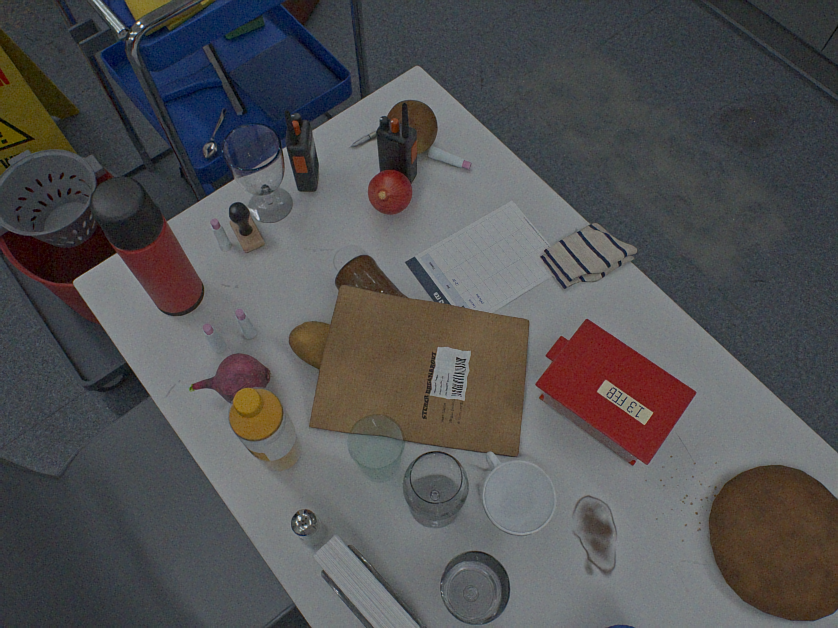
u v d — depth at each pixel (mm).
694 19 2390
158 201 1934
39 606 1010
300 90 1607
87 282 1158
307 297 1144
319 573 970
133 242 938
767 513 947
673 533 988
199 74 1613
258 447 904
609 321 1122
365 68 1542
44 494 1213
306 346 1062
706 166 2143
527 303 1136
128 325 1126
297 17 2323
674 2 2423
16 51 1882
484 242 1182
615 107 2239
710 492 1011
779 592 914
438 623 943
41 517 1176
